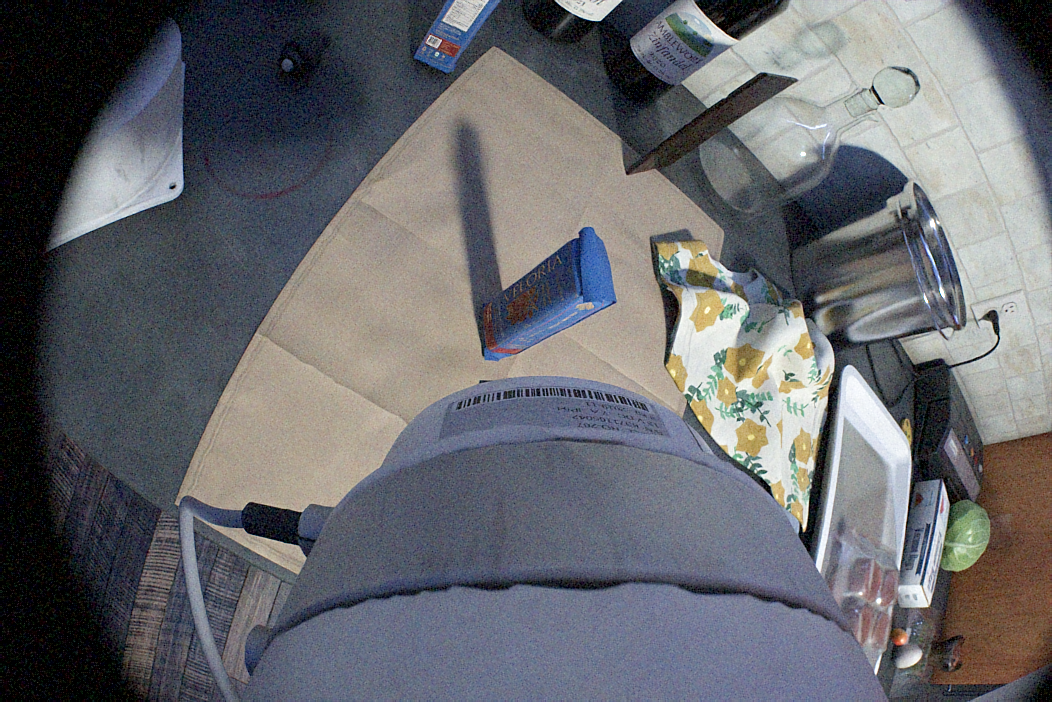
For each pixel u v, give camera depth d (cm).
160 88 14.6
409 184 30.8
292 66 24.7
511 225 35.0
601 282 23.3
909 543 64.9
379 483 5.1
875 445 63.6
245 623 82.0
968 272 59.6
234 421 21.9
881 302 48.6
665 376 40.8
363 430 26.4
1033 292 54.9
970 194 48.7
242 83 23.9
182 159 20.9
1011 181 43.0
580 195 39.5
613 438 5.3
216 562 81.9
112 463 16.8
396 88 31.4
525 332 27.8
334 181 27.7
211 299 22.1
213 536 19.9
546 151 38.5
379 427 26.9
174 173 20.4
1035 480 78.5
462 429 8.1
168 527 76.4
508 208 35.2
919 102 42.1
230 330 22.6
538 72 40.2
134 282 18.9
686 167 49.5
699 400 42.1
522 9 41.1
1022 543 74.6
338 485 24.8
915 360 82.3
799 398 51.8
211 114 22.5
